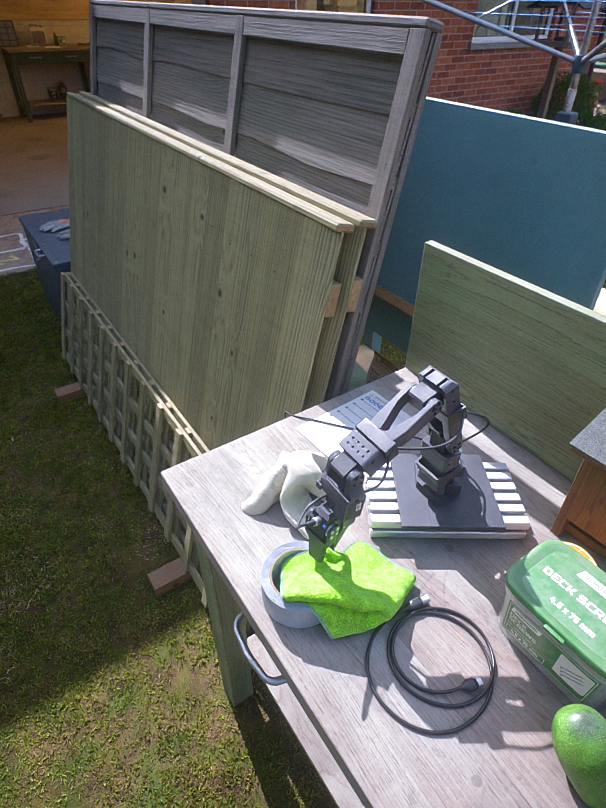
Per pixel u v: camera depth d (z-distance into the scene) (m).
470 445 0.998
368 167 0.994
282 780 1.285
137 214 1.701
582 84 7.136
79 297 2.254
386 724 0.614
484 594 0.749
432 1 2.956
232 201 1.214
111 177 1.855
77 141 2.105
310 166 1.136
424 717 0.620
